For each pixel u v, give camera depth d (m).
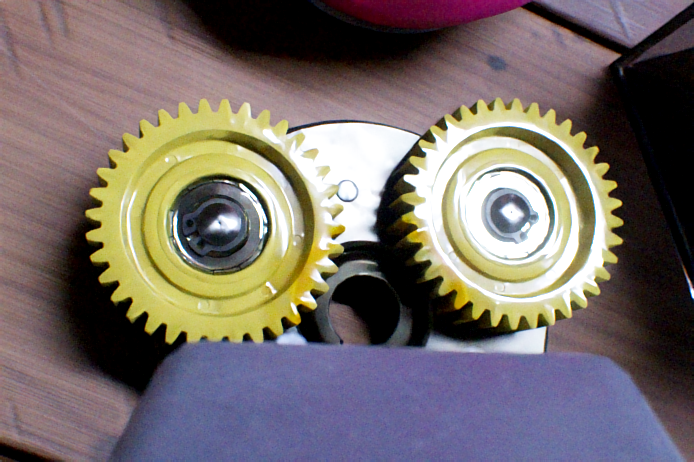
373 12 0.179
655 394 0.201
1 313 0.172
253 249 0.164
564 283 0.172
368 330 0.188
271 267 0.162
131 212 0.160
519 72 0.210
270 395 0.050
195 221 0.161
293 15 0.200
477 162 0.176
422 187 0.169
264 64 0.196
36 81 0.183
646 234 0.209
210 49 0.193
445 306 0.171
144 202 0.161
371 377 0.053
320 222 0.163
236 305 0.161
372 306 0.190
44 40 0.185
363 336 0.188
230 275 0.160
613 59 0.217
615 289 0.204
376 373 0.054
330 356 0.056
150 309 0.153
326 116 0.196
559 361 0.056
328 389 0.051
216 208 0.161
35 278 0.175
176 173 0.162
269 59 0.196
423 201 0.169
